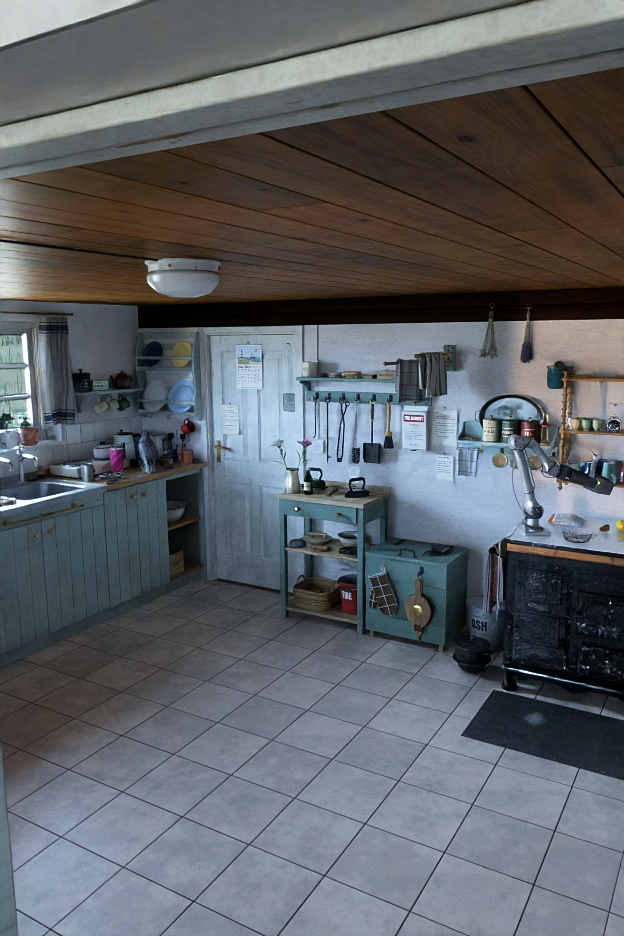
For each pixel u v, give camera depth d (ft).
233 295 13.554
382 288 12.006
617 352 12.236
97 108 1.014
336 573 15.757
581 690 11.318
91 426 16.532
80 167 3.396
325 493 14.719
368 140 2.971
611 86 2.353
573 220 5.077
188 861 8.122
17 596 12.927
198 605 15.918
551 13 0.707
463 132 2.862
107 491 14.580
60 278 9.463
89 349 16.339
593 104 2.535
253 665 12.973
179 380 17.146
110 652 13.567
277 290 12.257
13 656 13.185
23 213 4.607
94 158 1.335
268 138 2.926
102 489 14.295
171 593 16.685
